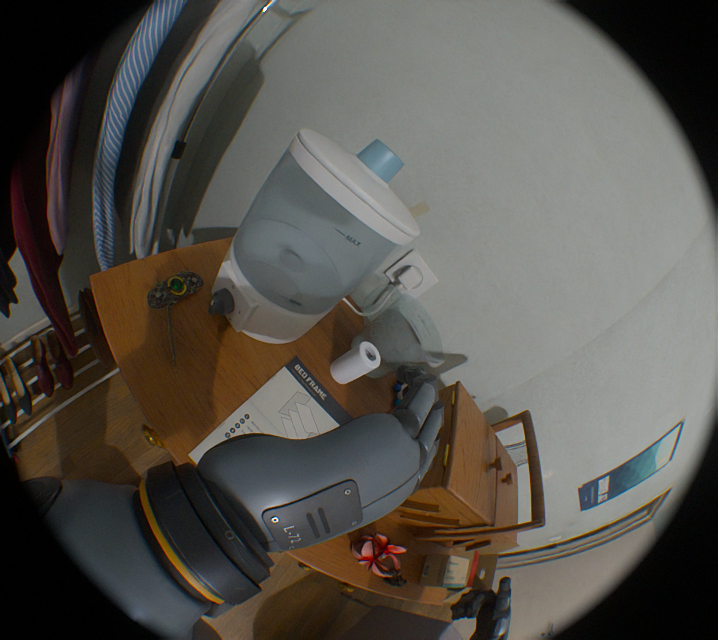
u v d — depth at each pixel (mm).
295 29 274
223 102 467
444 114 302
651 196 126
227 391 228
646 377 231
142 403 146
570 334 343
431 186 379
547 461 454
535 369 406
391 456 84
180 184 670
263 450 68
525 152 267
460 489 168
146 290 201
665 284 159
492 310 415
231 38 99
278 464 65
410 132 347
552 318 356
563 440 411
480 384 482
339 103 367
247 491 55
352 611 517
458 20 153
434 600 164
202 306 257
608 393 312
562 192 262
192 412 184
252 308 234
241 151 518
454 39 193
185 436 164
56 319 181
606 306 279
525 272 357
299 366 322
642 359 236
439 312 469
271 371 287
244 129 484
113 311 155
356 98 349
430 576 190
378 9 190
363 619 360
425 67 260
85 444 331
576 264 296
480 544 204
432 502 184
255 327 269
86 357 500
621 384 285
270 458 66
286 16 243
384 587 163
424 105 308
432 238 419
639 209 162
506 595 79
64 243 130
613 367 294
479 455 230
